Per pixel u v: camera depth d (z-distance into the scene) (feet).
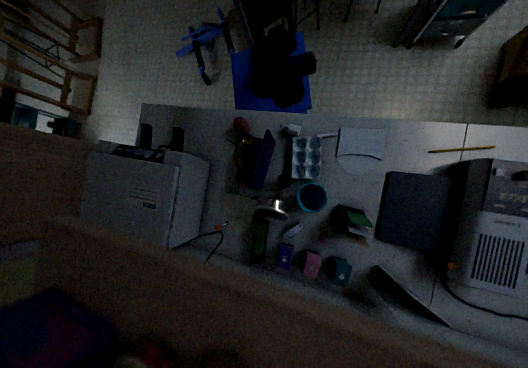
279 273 1.782
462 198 1.310
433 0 3.472
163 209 1.494
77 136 7.074
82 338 0.490
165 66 5.953
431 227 1.378
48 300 0.577
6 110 8.528
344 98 4.392
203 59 5.549
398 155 1.528
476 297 1.362
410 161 1.503
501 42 3.606
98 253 0.575
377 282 1.546
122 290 0.543
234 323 0.440
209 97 5.453
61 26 6.360
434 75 3.900
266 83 1.039
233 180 1.948
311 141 1.696
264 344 0.418
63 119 6.832
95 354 0.482
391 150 1.544
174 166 1.483
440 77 3.869
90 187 1.744
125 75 6.445
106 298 0.560
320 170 1.701
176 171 1.480
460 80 3.772
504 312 1.316
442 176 1.368
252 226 1.874
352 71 4.359
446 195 1.351
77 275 0.600
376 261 1.552
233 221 1.933
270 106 2.499
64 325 0.513
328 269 1.658
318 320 0.386
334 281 1.492
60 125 6.744
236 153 1.947
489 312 1.339
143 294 0.520
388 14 4.177
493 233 1.153
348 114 4.357
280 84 0.861
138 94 6.249
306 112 4.597
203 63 5.185
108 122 6.619
